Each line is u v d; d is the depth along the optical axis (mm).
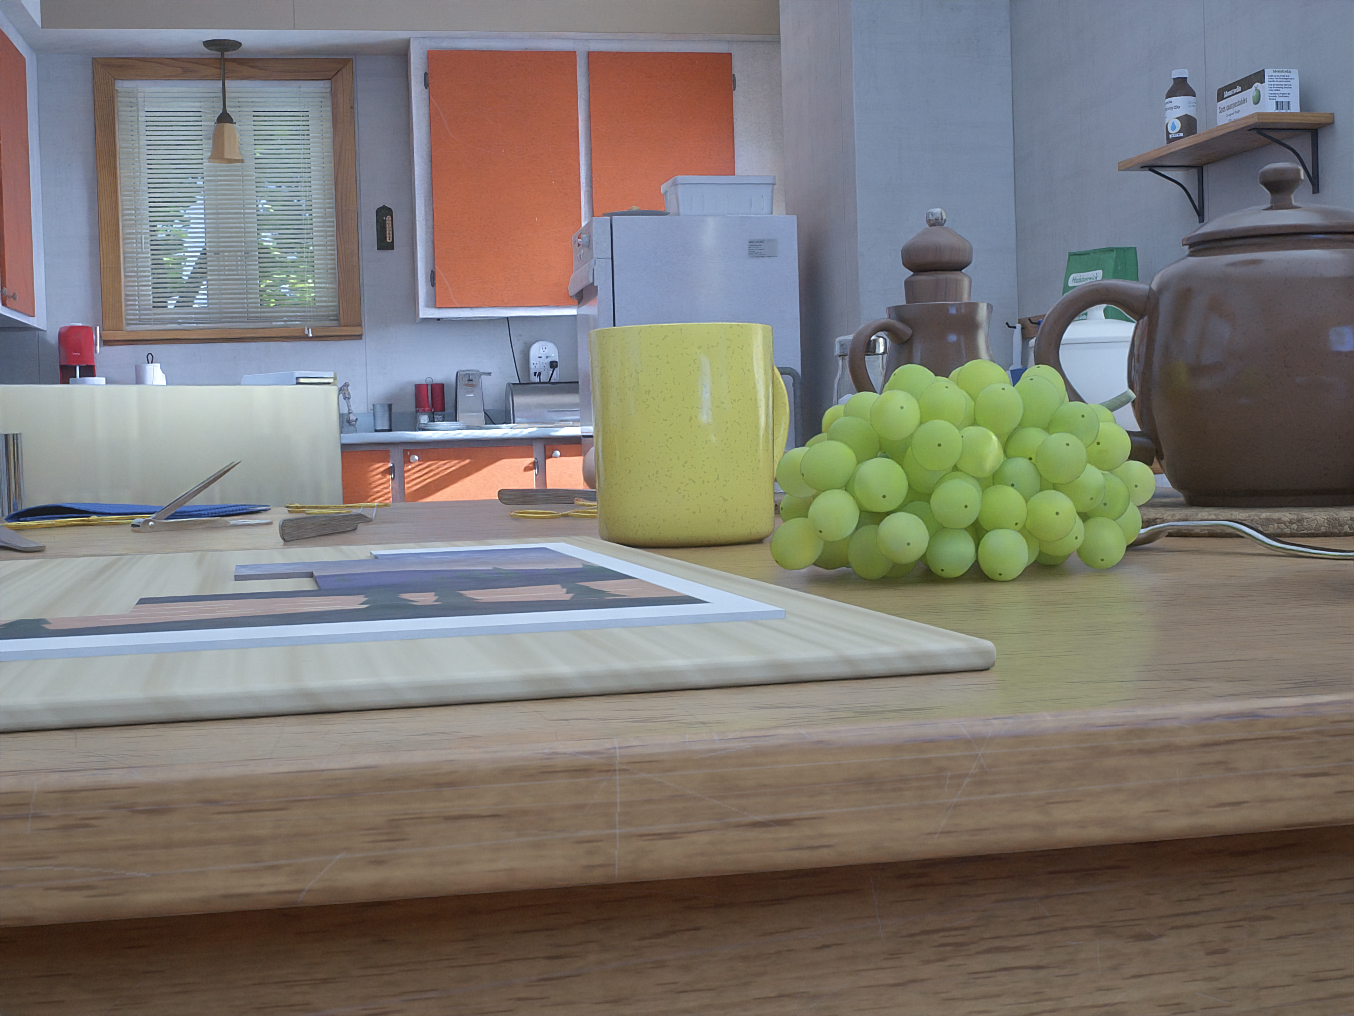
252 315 6918
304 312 6851
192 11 6305
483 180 6598
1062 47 4463
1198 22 3751
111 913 271
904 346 1055
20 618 463
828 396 5083
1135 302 800
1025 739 297
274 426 1672
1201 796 303
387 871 278
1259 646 377
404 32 6475
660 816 286
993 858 376
